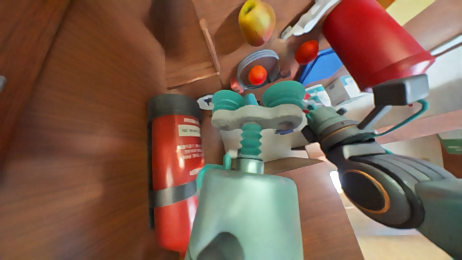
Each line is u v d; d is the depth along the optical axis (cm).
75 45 10.9
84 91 10.9
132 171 13.9
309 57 24.3
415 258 42.3
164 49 29.5
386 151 12.6
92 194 9.8
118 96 14.4
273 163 59.4
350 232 31.8
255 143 6.2
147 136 17.5
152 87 21.5
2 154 5.9
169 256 15.8
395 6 17.7
